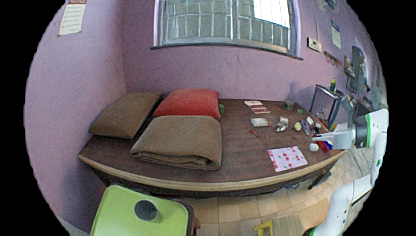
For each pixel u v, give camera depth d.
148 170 0.449
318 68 0.904
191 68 1.007
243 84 1.070
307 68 0.930
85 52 0.435
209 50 0.928
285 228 0.289
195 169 0.474
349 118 0.168
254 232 0.490
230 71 1.016
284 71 0.980
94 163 0.409
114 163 0.447
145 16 0.731
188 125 0.591
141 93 0.883
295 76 0.993
